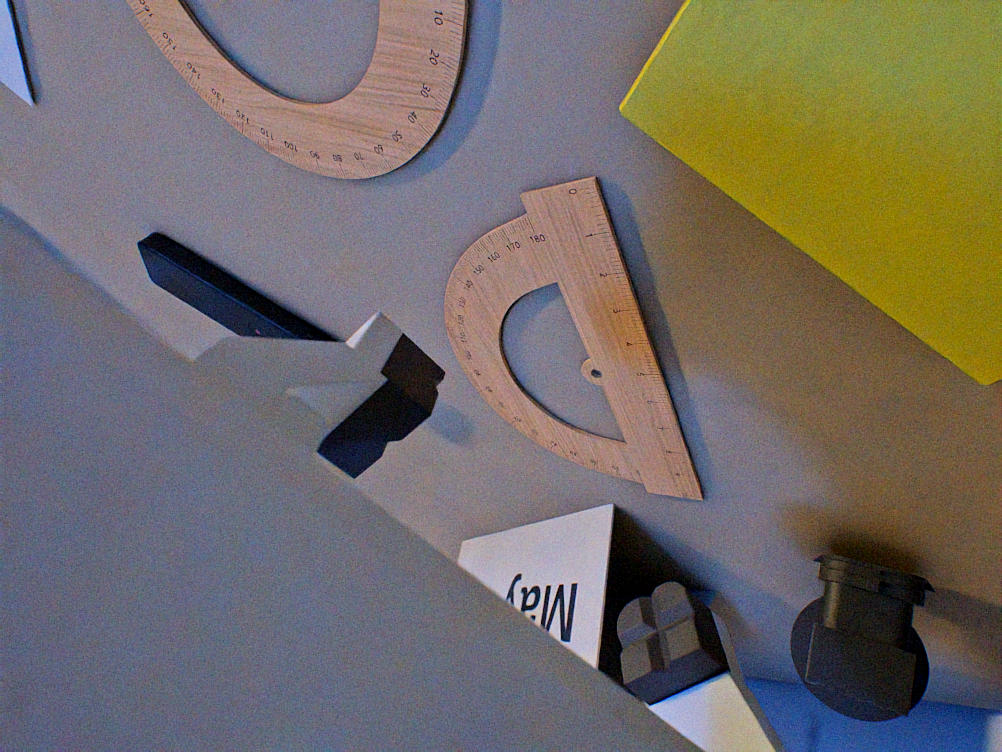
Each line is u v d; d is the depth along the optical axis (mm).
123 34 139
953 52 65
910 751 197
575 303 134
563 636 189
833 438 130
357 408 80
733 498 163
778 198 86
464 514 263
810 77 73
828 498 145
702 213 105
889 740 203
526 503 226
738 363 126
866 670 140
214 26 125
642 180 106
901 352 107
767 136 81
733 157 85
